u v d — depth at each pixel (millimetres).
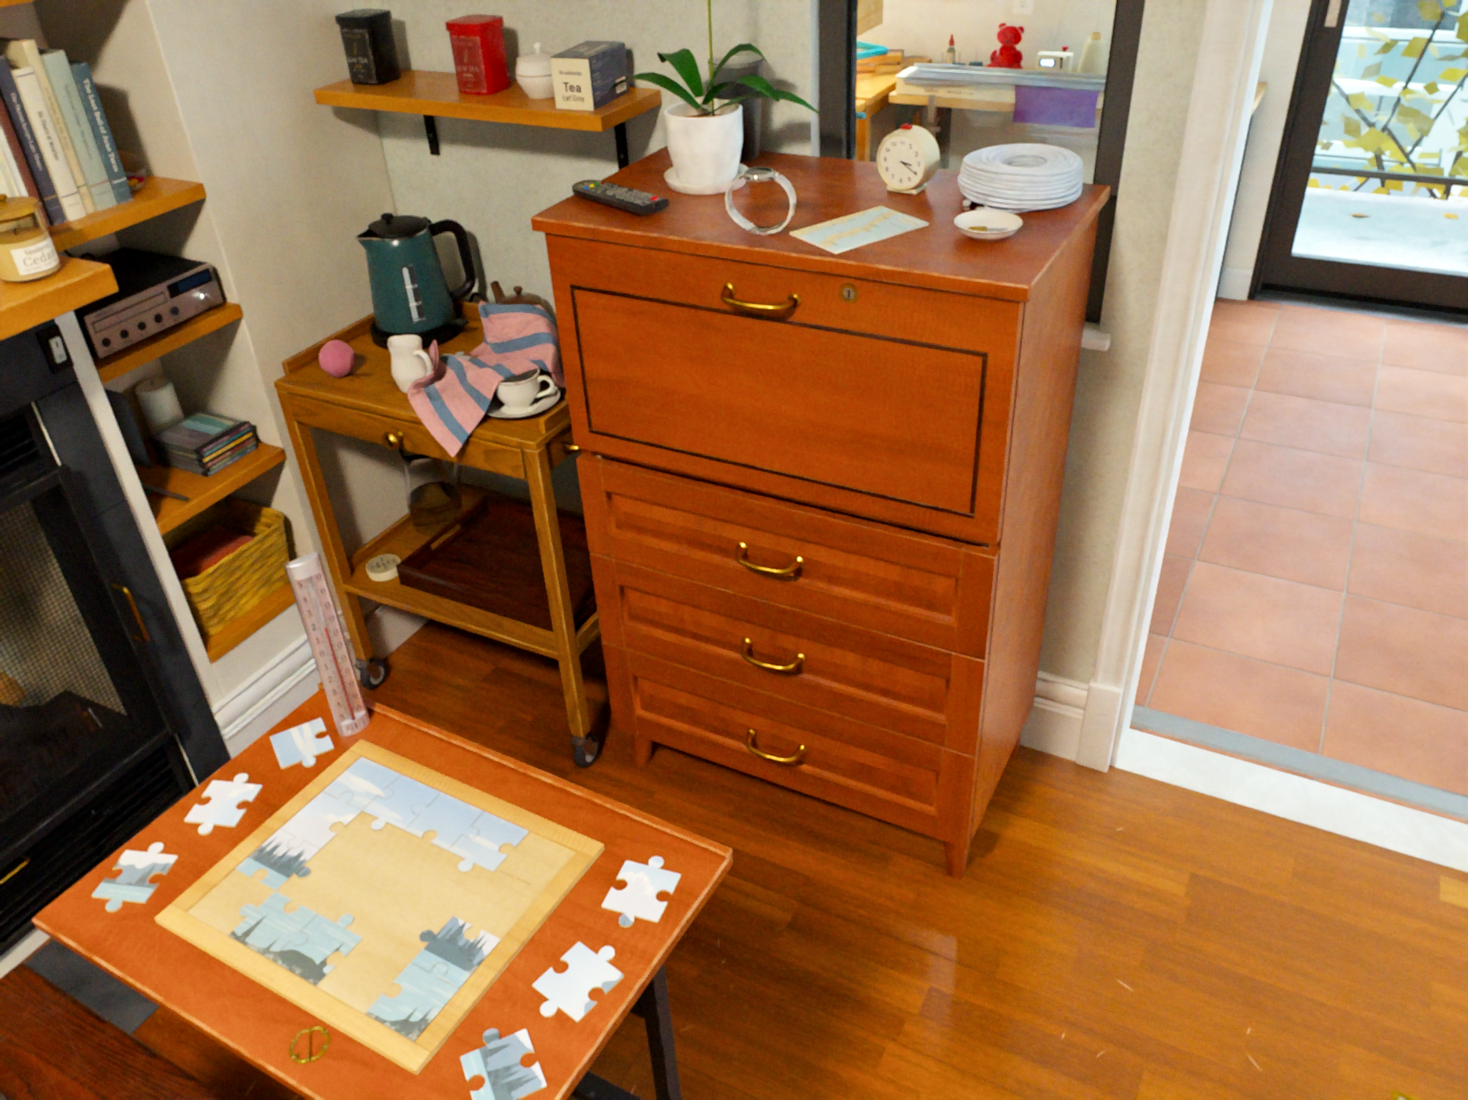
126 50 1909
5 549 2064
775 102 1899
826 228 1589
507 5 2037
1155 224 1721
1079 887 2058
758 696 2029
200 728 2249
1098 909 2017
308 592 1324
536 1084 1045
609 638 2137
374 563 2428
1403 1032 1803
